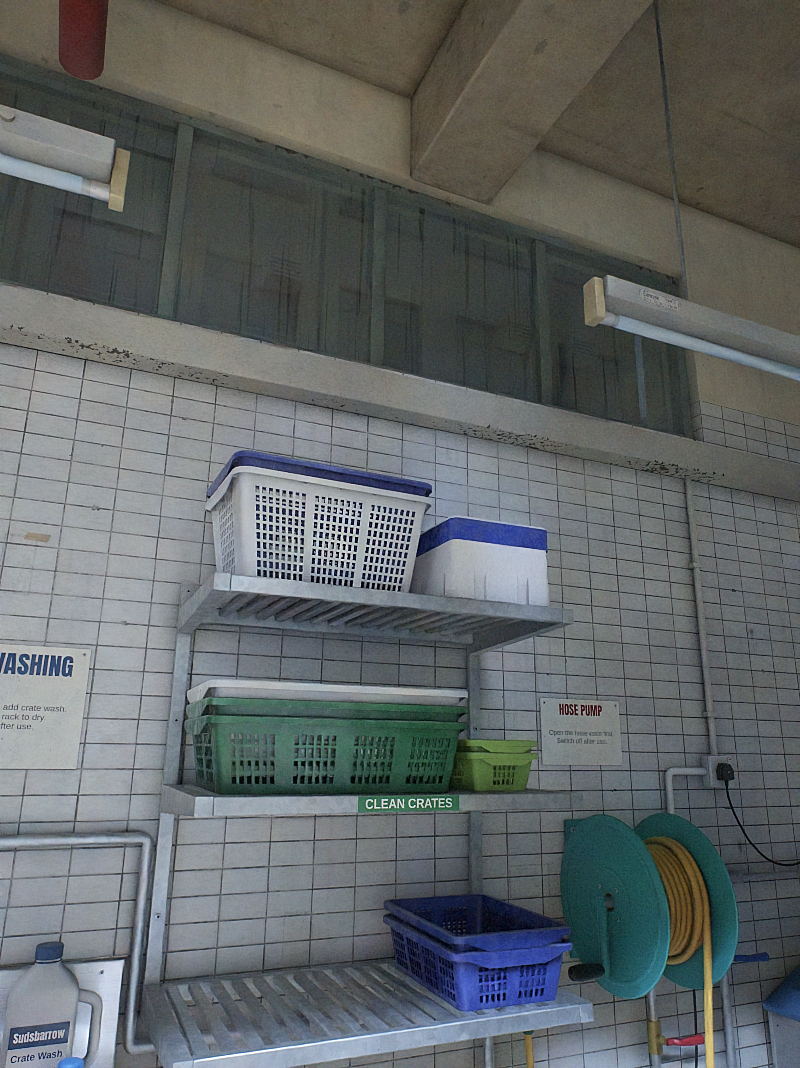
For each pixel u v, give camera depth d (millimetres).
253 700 1295
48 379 1678
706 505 2427
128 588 1638
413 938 1479
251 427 1849
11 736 1476
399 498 1559
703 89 2286
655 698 2151
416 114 2263
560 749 1975
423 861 1756
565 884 1846
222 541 1550
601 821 1758
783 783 2269
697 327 1682
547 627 1624
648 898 1594
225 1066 1126
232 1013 1310
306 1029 1240
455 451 2079
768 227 2881
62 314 1651
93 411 1701
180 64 2024
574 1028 1807
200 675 1655
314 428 1918
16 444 1617
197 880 1552
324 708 1352
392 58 2200
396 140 2271
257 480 1431
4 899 1410
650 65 2209
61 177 1212
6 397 1632
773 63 2196
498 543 1579
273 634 1744
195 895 1543
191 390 1809
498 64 1873
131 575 1647
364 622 1778
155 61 1994
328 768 1339
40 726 1500
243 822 1616
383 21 2088
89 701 1552
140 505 1692
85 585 1604
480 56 1883
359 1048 1208
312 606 1610
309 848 1659
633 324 1602
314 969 1573
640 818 2030
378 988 1463
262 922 1582
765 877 2108
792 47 2146
